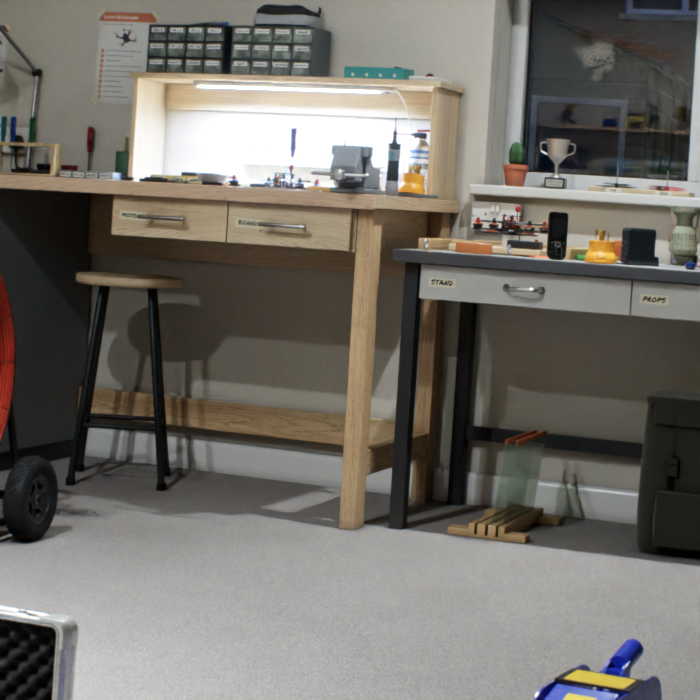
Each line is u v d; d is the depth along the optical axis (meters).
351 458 4.747
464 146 5.266
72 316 5.657
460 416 5.251
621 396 5.127
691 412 4.586
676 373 5.064
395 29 5.328
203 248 5.553
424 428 5.263
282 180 4.961
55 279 5.540
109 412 5.692
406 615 3.799
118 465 5.624
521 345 5.232
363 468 4.781
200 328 5.622
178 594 3.860
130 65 5.668
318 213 4.725
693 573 4.432
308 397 5.495
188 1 5.581
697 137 5.180
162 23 5.619
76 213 5.623
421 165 5.184
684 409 4.591
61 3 5.754
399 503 4.810
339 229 4.705
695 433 4.599
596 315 5.143
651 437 4.640
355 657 3.415
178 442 5.656
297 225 4.702
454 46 5.261
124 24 5.670
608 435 5.148
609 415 5.144
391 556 4.437
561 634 3.703
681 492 4.615
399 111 5.319
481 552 4.560
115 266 5.725
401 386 4.791
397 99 5.320
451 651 3.507
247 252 5.498
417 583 4.134
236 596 3.879
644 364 5.097
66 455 5.714
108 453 5.754
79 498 4.976
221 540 4.505
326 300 5.456
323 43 5.335
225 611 3.730
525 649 3.557
